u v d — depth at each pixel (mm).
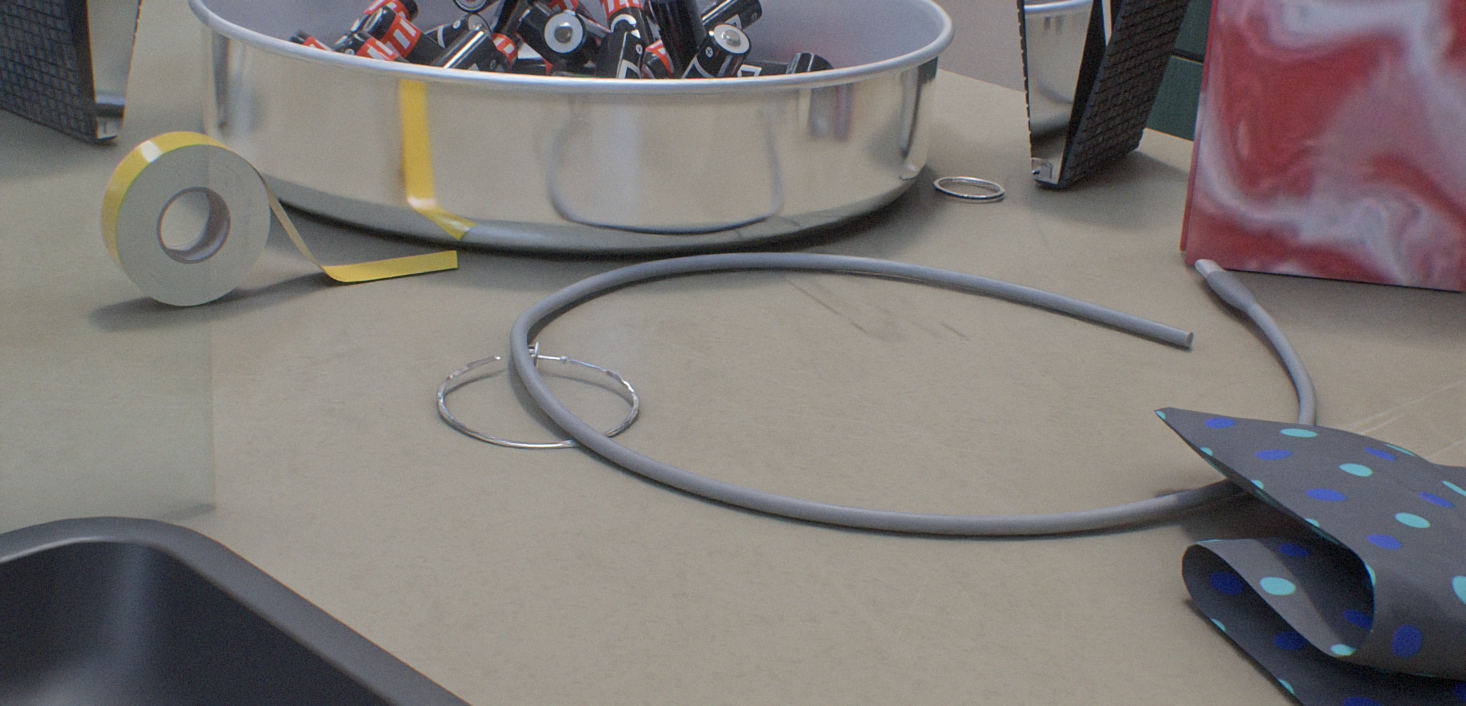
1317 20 563
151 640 324
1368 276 587
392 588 373
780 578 389
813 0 722
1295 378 501
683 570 389
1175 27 682
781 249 578
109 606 326
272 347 481
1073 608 385
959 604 383
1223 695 357
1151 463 453
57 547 325
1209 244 587
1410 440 476
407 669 296
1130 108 681
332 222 573
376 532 394
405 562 383
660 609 374
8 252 532
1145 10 645
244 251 505
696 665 355
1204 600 386
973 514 421
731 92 540
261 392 455
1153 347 524
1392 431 481
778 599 380
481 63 589
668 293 536
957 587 390
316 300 513
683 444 445
